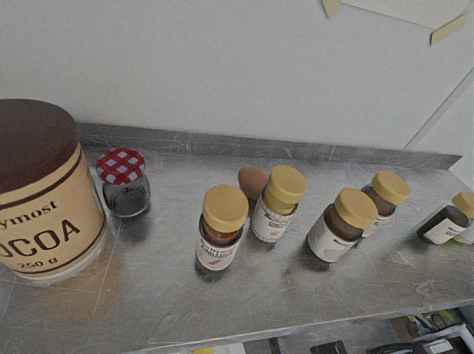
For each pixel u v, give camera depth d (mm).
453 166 535
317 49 295
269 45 282
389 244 328
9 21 227
